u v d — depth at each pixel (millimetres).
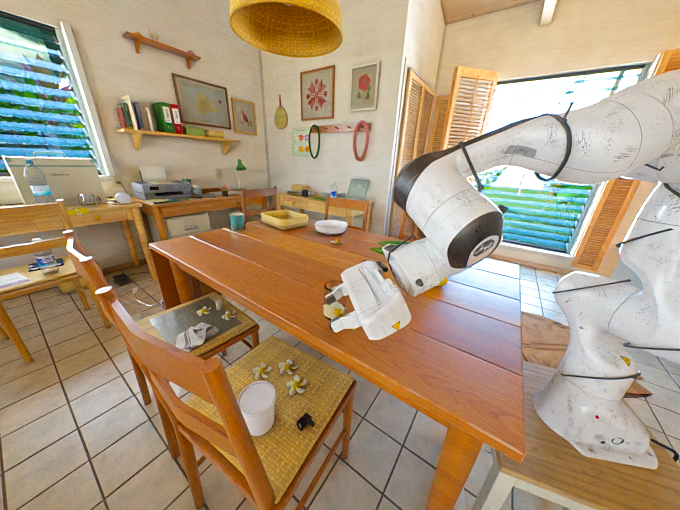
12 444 993
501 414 427
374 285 407
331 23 990
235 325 1068
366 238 1378
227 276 876
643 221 442
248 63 3052
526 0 2391
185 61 2517
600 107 313
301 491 889
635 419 540
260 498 489
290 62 2918
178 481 902
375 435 1081
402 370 509
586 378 533
